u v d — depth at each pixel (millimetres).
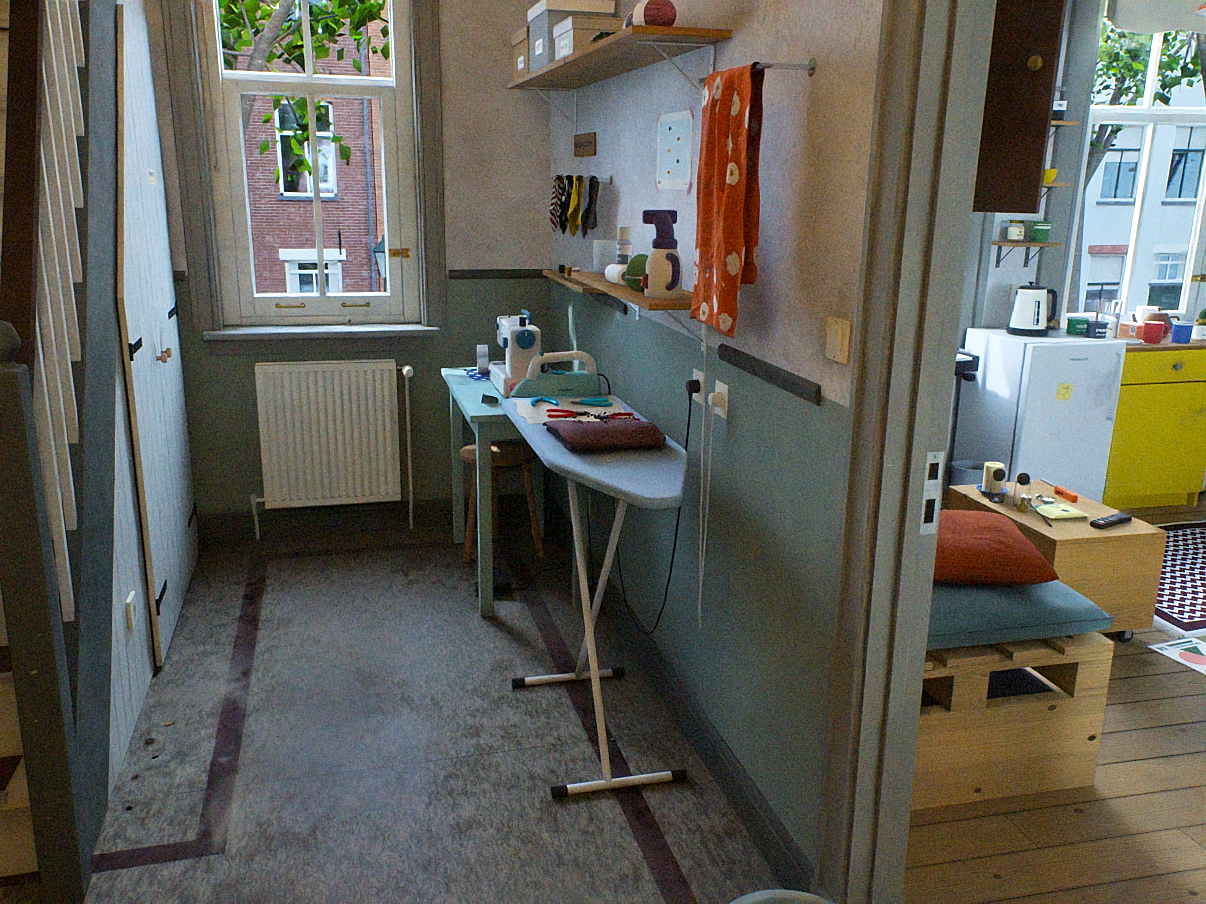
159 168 3801
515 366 3710
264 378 4239
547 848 2457
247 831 2510
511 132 4332
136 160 3342
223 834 2499
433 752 2854
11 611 2078
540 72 3339
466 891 2309
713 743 2738
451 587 3986
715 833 2522
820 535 2095
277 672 3297
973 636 2553
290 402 4286
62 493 2429
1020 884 2367
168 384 3708
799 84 2086
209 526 4420
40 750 2162
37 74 2294
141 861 2402
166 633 3402
